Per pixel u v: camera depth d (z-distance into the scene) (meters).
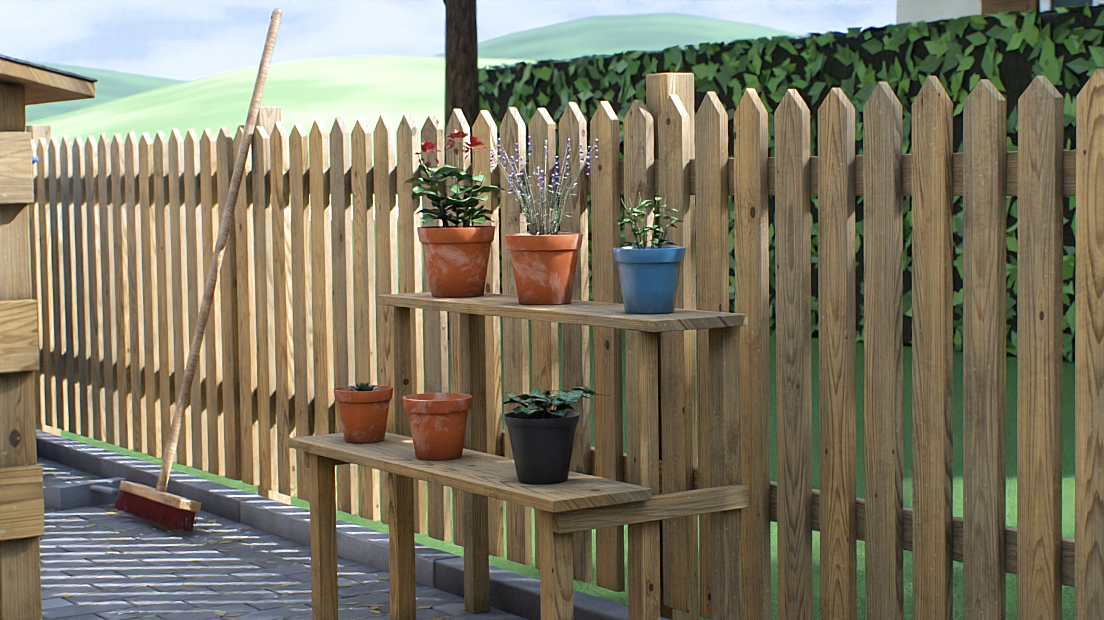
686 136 3.709
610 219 3.911
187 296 5.742
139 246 6.015
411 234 4.584
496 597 4.148
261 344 5.297
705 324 3.279
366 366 4.803
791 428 3.481
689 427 3.748
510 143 4.205
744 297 3.572
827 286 3.382
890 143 3.235
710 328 3.379
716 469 3.385
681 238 3.720
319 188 4.964
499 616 4.068
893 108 3.226
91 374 6.384
